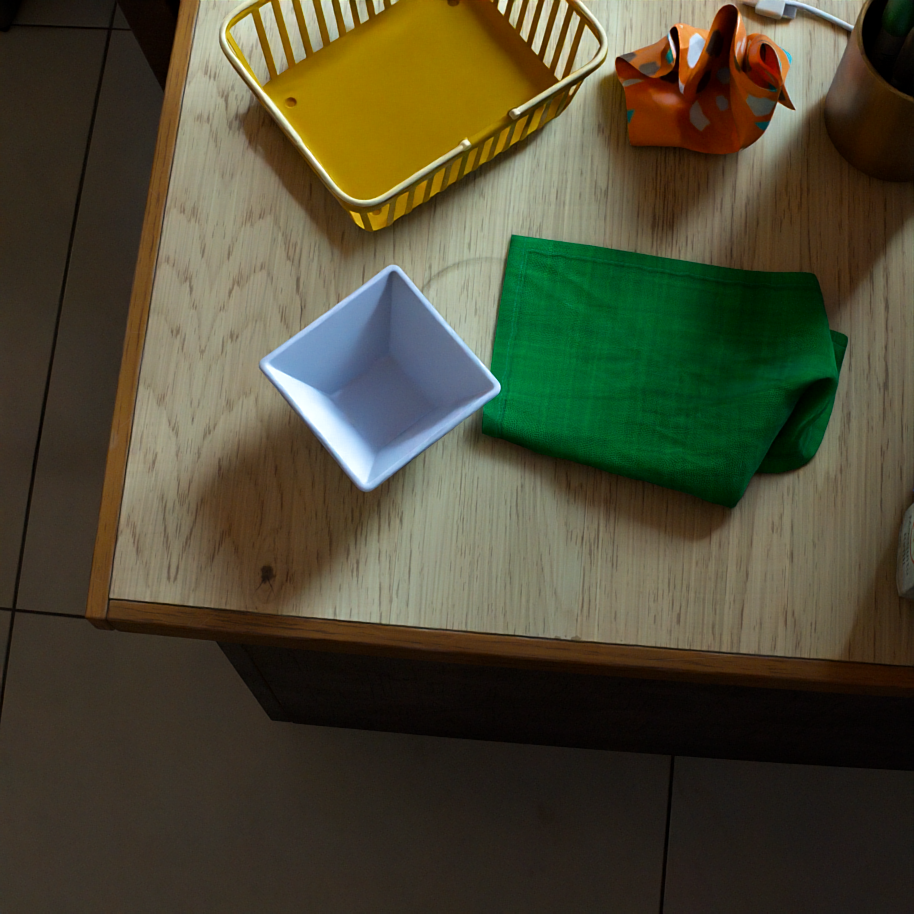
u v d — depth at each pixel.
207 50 1.038
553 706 1.322
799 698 1.203
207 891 1.567
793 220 1.006
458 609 0.946
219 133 1.023
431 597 0.948
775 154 1.018
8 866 1.573
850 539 0.955
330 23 1.042
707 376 0.969
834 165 1.016
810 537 0.956
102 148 1.766
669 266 0.997
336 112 1.022
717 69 1.006
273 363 0.932
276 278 0.998
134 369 0.983
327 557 0.954
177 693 1.617
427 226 1.006
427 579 0.951
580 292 0.991
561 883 1.569
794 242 1.003
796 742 1.407
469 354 0.929
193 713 1.612
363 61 1.031
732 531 0.957
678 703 1.262
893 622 0.943
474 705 1.350
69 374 1.701
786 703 1.227
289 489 0.965
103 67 1.793
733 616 0.944
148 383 0.981
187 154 1.019
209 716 1.611
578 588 0.949
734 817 1.584
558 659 0.939
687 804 1.587
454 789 1.592
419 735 1.606
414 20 1.039
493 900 1.565
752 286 0.993
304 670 1.264
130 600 0.949
